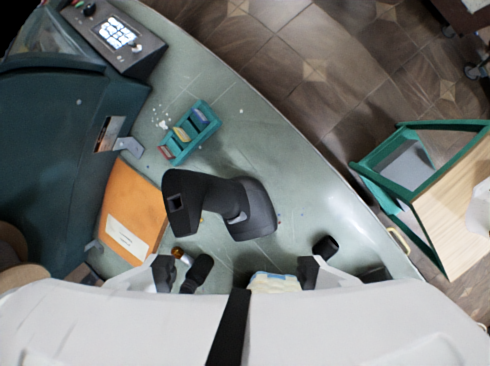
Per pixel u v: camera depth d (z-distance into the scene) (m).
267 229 0.268
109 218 0.305
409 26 0.705
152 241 0.319
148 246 0.324
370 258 0.324
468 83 0.788
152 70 0.203
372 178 0.690
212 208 0.184
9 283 0.064
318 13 0.728
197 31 0.770
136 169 0.273
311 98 0.922
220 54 0.833
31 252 0.146
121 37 0.154
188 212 0.135
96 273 0.379
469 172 0.389
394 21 0.705
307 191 0.282
